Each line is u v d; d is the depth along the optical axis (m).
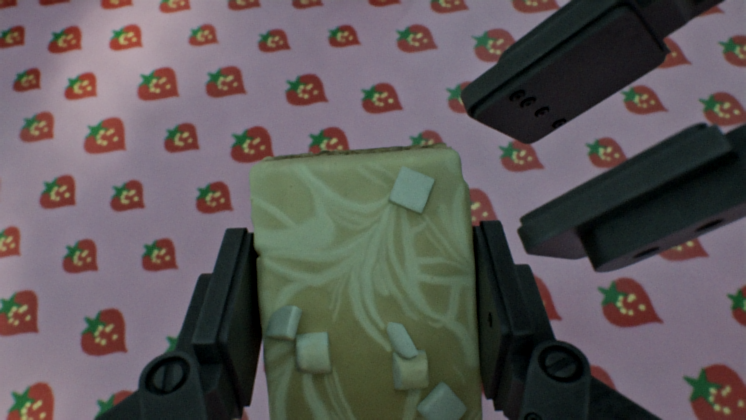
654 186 0.087
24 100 0.339
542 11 0.325
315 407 0.137
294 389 0.137
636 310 0.241
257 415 0.238
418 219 0.136
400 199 0.132
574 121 0.288
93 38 0.357
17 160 0.318
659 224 0.093
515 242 0.261
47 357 0.260
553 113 0.124
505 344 0.114
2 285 0.281
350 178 0.136
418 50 0.322
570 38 0.102
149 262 0.278
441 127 0.296
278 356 0.137
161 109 0.323
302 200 0.136
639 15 0.101
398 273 0.136
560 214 0.097
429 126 0.297
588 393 0.101
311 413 0.137
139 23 0.359
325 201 0.136
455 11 0.333
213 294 0.121
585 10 0.099
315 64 0.326
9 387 0.256
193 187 0.295
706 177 0.089
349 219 0.136
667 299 0.241
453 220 0.136
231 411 0.121
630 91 0.293
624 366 0.231
